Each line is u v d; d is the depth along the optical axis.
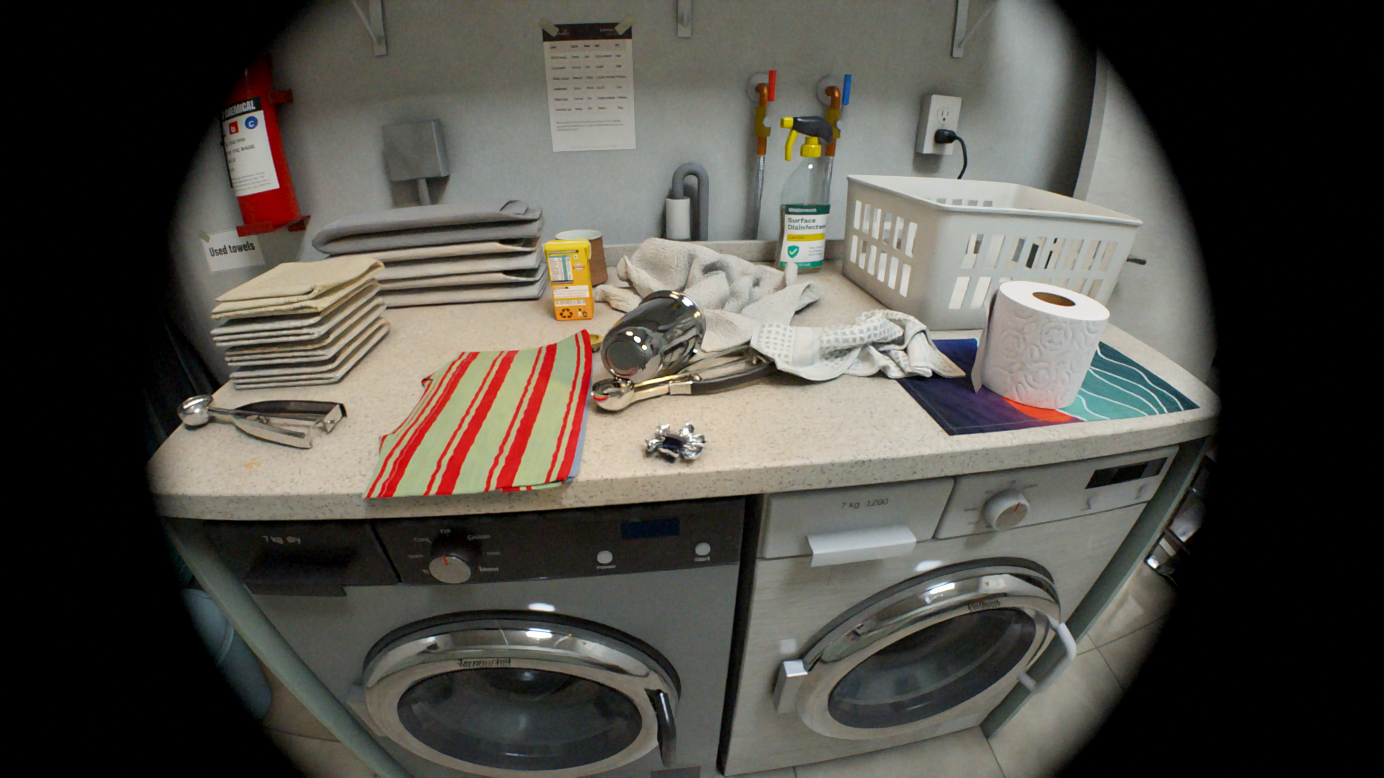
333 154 0.826
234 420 0.421
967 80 0.872
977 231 0.552
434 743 0.640
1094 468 0.517
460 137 0.845
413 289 0.730
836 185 0.965
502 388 0.484
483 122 0.837
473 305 0.722
